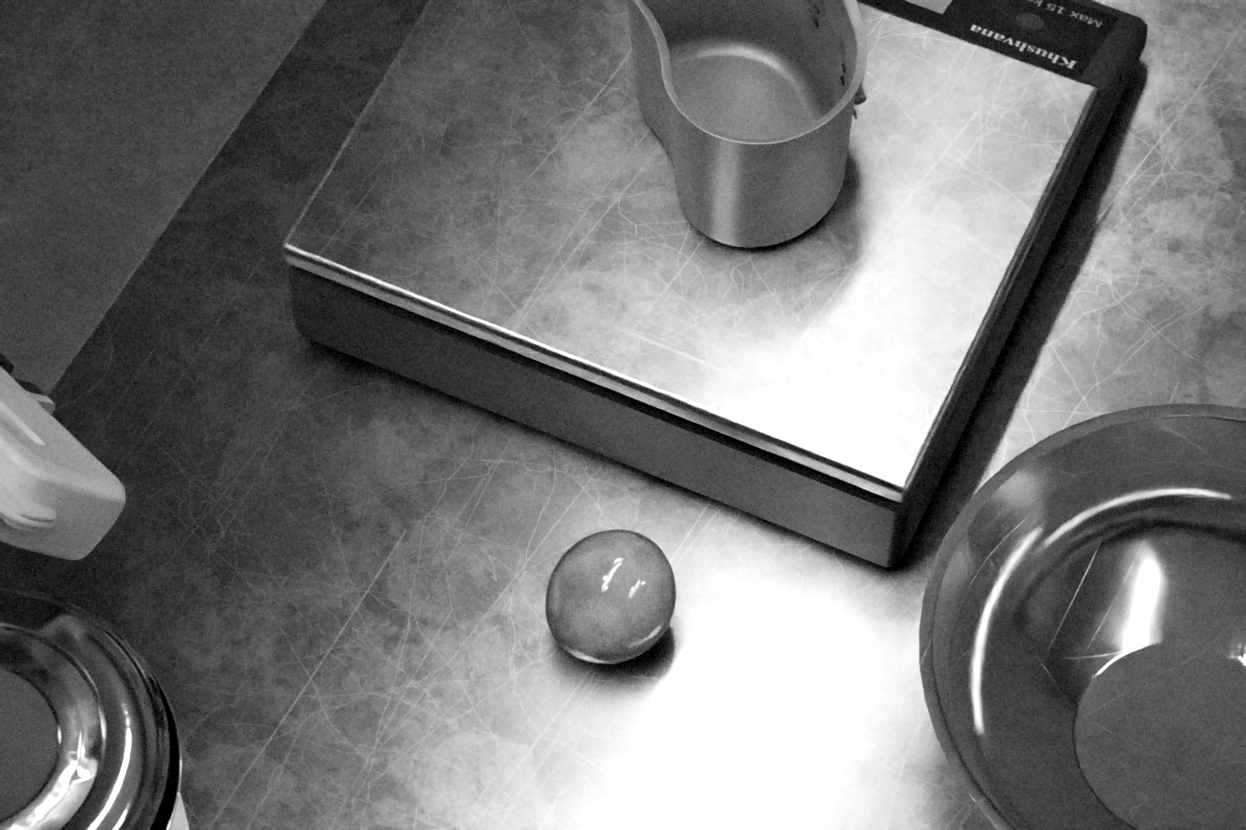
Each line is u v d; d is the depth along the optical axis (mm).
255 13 2868
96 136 2807
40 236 2759
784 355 1550
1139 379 1640
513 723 1551
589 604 1523
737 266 1573
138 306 1659
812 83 1611
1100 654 1562
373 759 1542
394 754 1543
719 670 1564
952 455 1620
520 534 1598
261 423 1627
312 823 1526
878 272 1572
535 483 1612
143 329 1653
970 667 1524
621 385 1547
